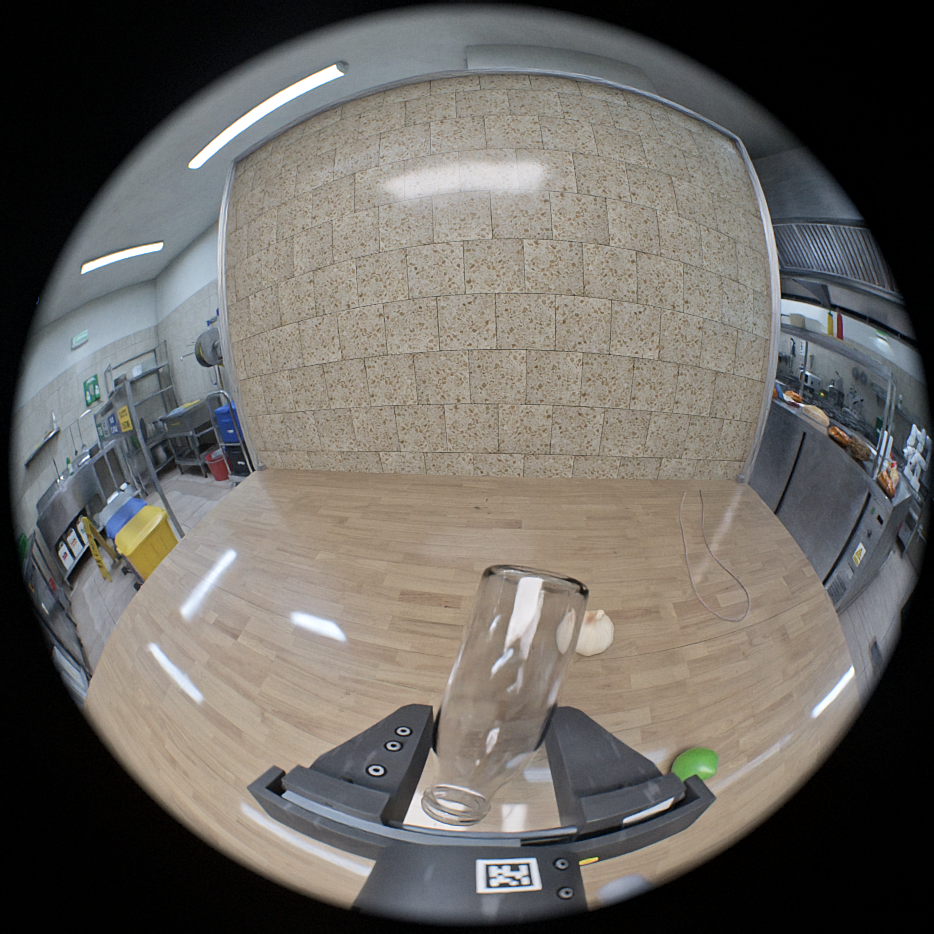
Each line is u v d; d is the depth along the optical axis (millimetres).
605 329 479
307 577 405
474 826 111
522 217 398
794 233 600
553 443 603
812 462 892
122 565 1092
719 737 127
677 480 596
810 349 2406
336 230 431
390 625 340
